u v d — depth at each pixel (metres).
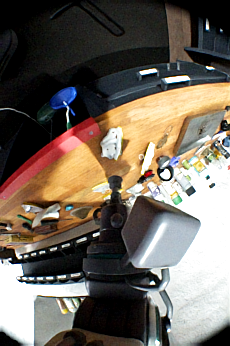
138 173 0.458
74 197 0.405
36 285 0.636
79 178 0.321
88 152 0.252
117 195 0.139
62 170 0.263
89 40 0.353
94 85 0.460
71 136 0.195
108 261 0.064
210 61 0.527
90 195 0.446
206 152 0.586
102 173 0.349
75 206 0.478
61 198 0.371
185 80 0.226
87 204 0.514
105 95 0.334
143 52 0.506
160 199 0.560
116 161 0.327
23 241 0.528
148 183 0.616
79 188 0.367
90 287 0.062
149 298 0.054
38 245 0.843
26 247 0.867
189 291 0.323
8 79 0.337
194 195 0.723
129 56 0.528
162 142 0.335
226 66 0.401
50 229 0.512
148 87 0.291
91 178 0.347
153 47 0.464
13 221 0.357
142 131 0.261
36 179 0.244
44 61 0.375
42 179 0.254
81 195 0.414
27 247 0.864
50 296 0.565
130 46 0.447
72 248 0.713
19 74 0.358
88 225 0.817
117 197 0.139
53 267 0.698
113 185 0.154
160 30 0.307
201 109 0.252
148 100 0.193
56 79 0.529
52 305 0.602
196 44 0.370
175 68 0.390
